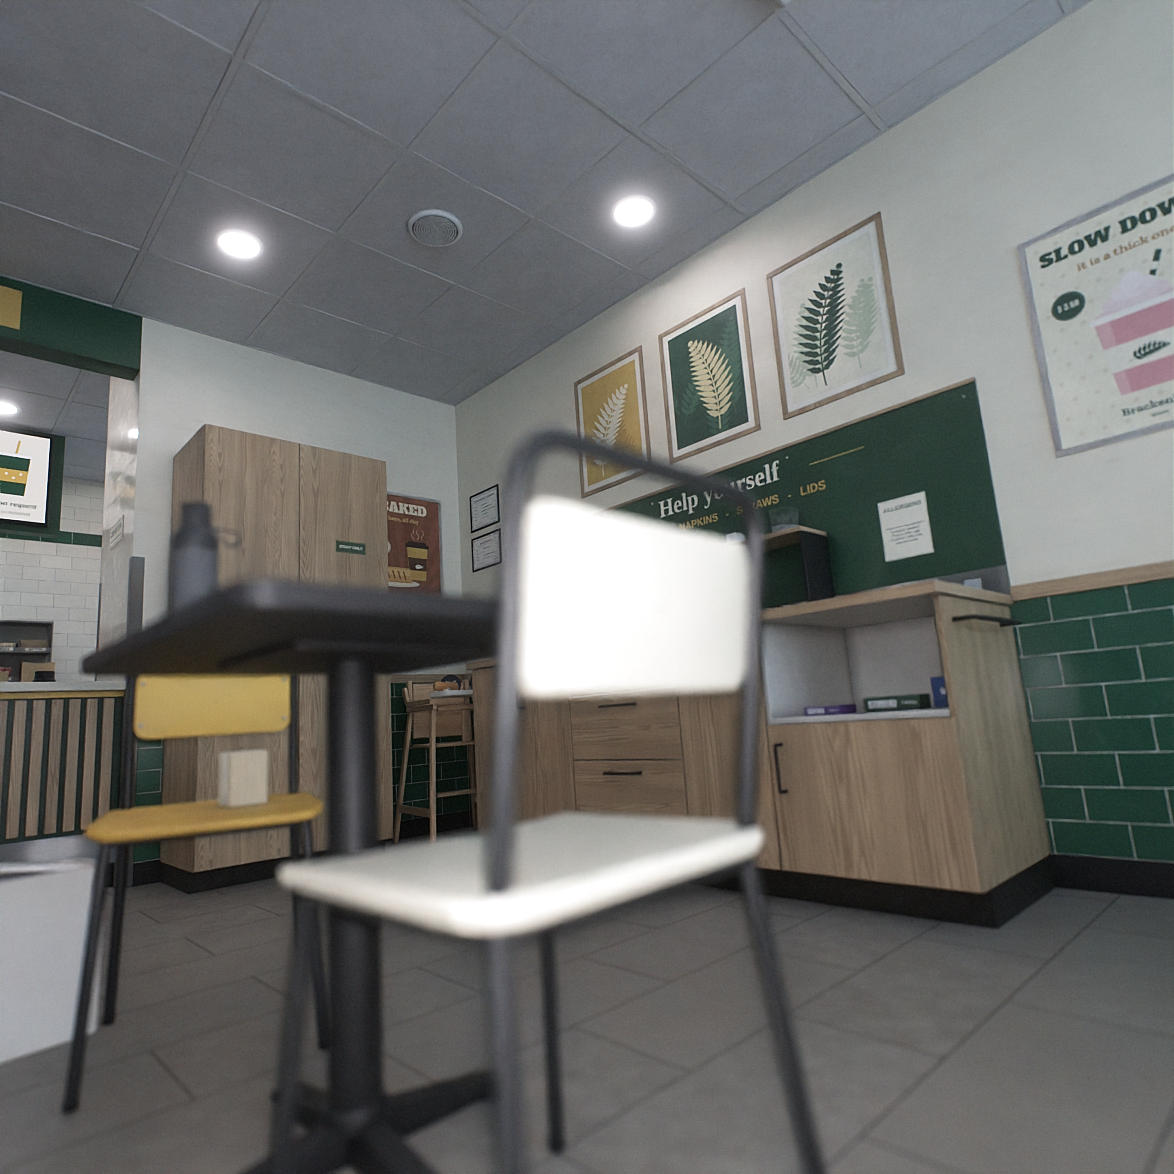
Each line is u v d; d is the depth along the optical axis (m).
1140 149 2.194
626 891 0.647
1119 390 2.186
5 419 4.683
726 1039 1.338
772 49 2.415
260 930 2.332
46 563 5.536
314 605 0.729
